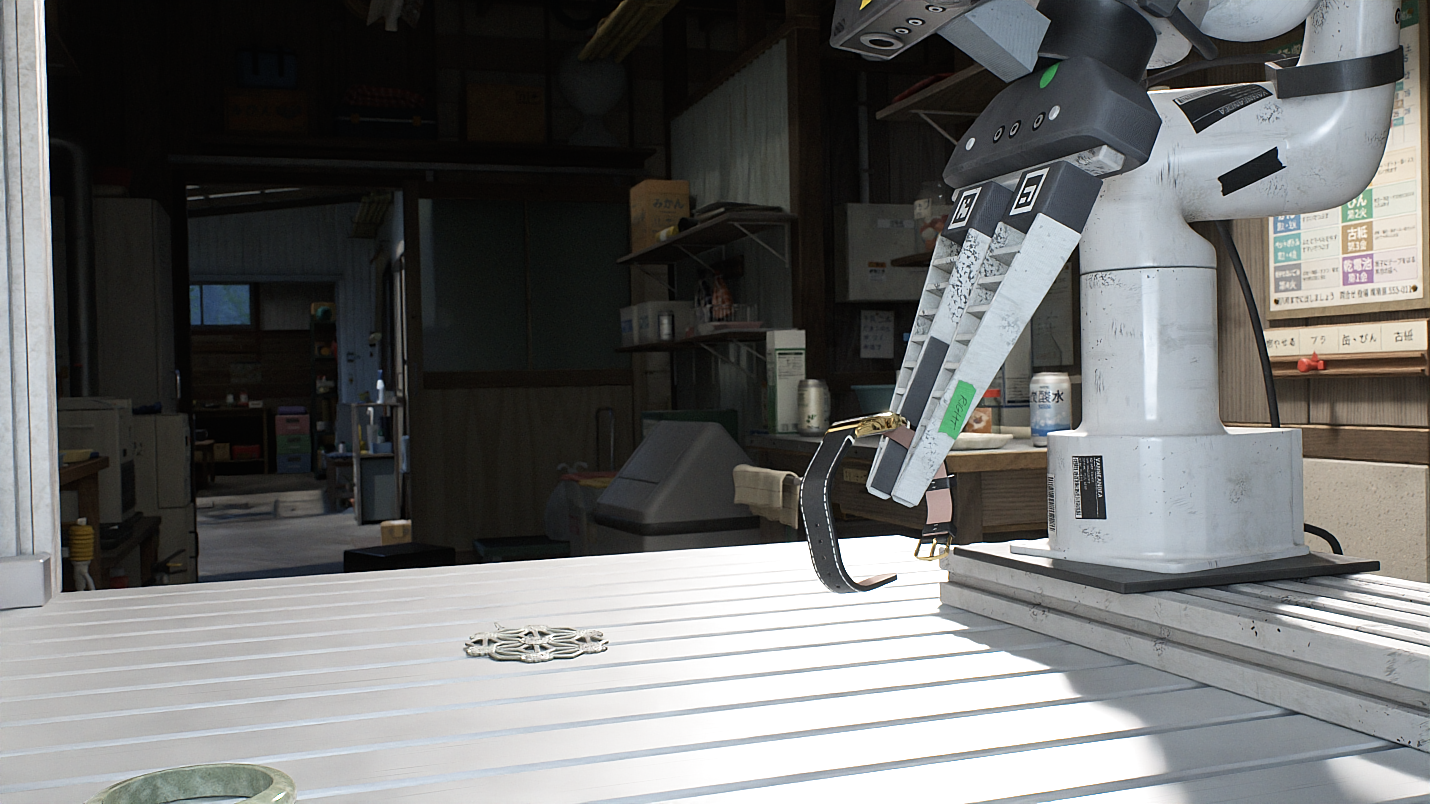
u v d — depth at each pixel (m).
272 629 0.857
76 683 0.707
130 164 6.284
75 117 6.207
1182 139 0.746
